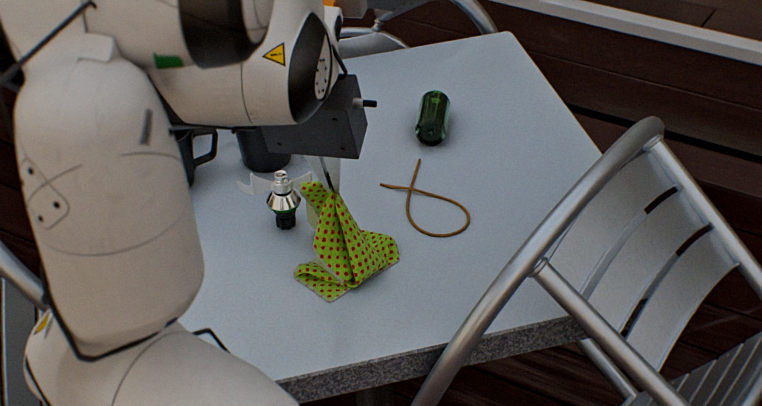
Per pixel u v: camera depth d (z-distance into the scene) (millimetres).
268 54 1189
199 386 914
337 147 1418
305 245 1635
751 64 2907
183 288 871
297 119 1216
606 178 1473
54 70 794
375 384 1478
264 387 925
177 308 873
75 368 925
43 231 824
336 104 1365
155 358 940
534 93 1915
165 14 795
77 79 783
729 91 2977
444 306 1526
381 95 1929
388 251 1608
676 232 1552
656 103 3106
